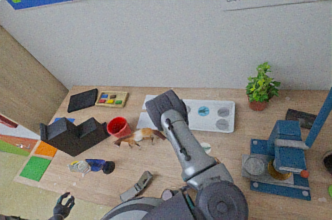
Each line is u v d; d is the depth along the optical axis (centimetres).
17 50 109.9
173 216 30.0
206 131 91.5
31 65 118.0
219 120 92.4
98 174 92.7
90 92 125.5
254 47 78.4
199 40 81.6
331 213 63.5
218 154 83.8
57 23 91.7
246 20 69.7
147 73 108.2
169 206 31.8
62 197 67.7
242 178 76.1
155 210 32.8
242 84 98.3
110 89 125.4
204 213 30.0
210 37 79.1
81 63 114.3
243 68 89.2
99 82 127.7
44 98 127.5
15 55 109.0
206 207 29.9
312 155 74.6
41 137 83.7
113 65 109.1
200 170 33.3
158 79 110.6
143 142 96.6
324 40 69.4
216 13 70.0
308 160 74.0
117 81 121.8
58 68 124.6
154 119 42.4
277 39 73.2
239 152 82.1
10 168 225.9
